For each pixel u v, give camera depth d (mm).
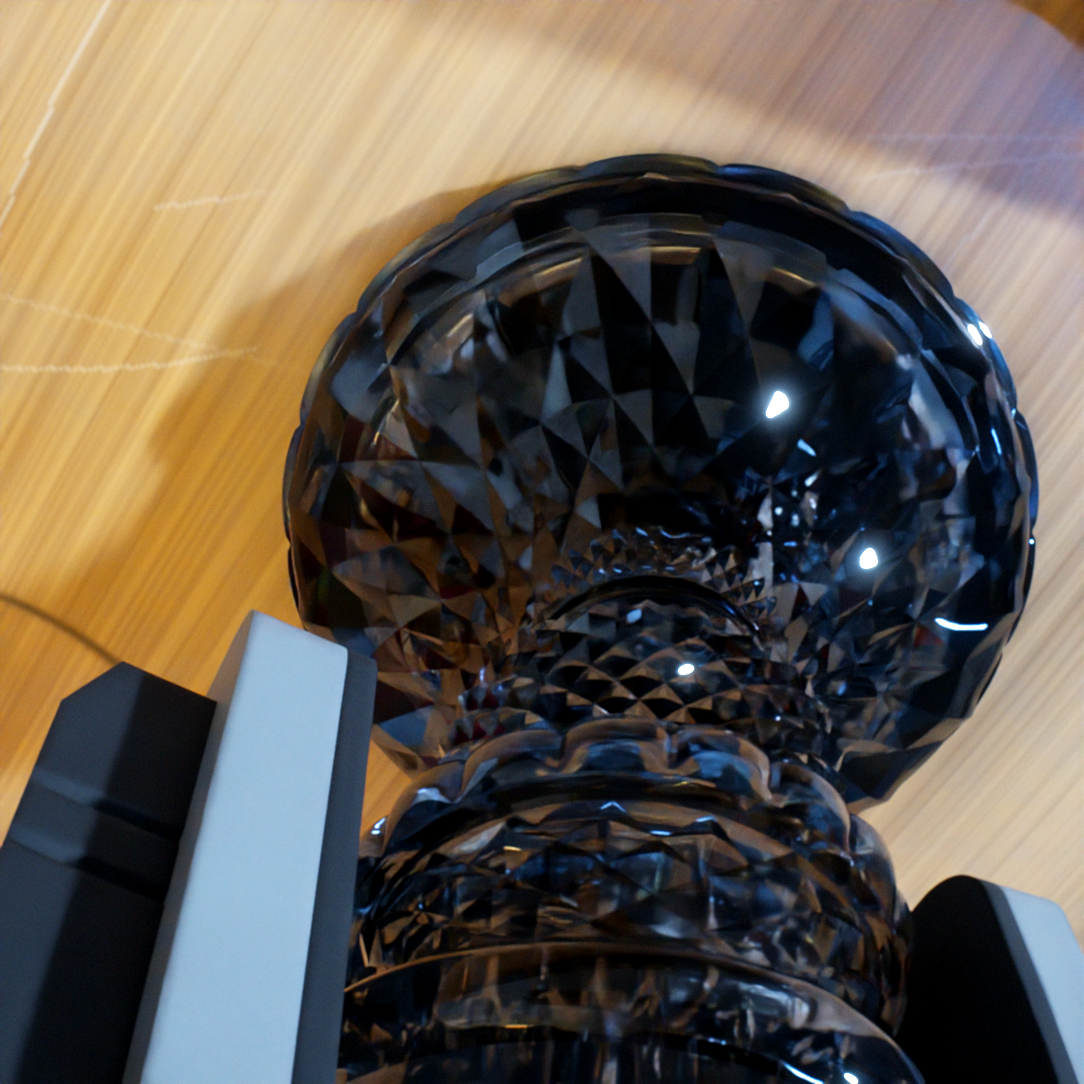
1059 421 146
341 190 151
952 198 143
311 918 54
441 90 148
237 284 155
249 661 68
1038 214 142
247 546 161
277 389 157
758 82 143
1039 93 139
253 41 149
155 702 68
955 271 144
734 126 144
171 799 62
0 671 169
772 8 141
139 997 51
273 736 64
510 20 145
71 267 157
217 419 158
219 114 151
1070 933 77
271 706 65
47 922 52
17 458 163
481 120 148
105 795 60
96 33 151
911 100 141
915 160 143
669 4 143
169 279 156
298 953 52
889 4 140
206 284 155
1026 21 138
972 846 157
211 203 153
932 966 79
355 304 154
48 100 154
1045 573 149
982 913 77
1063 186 141
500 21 145
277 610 162
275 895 54
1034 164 141
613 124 146
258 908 53
